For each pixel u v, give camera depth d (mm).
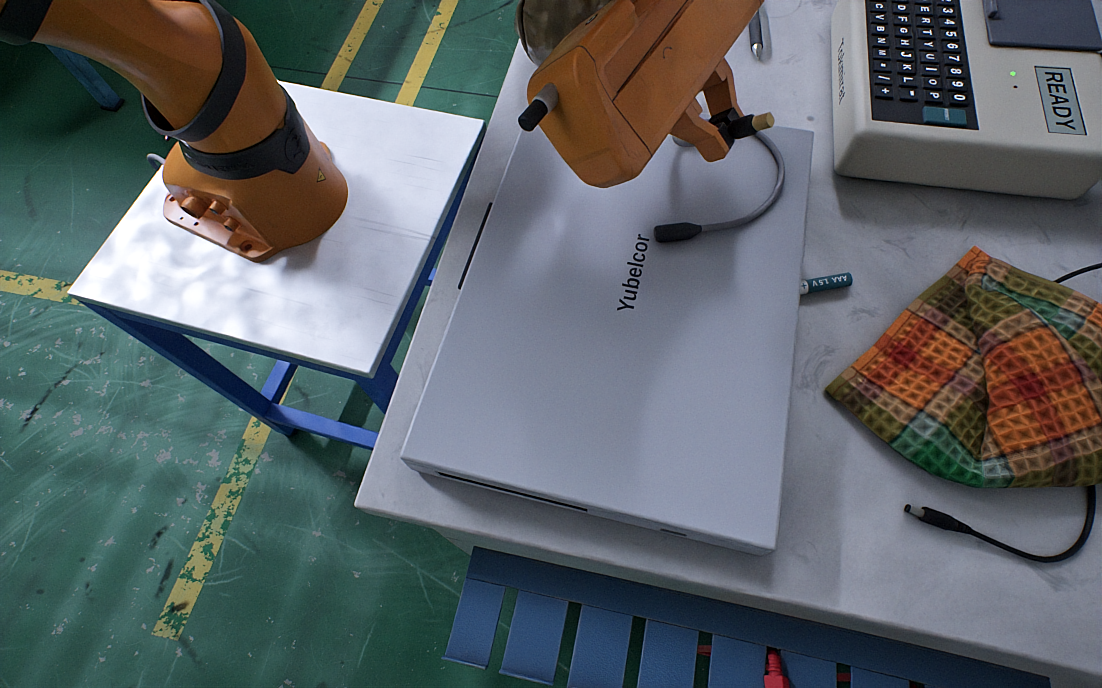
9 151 1548
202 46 513
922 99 474
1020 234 480
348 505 1132
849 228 487
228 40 527
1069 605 363
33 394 1250
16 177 1509
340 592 1066
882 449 407
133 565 1096
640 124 330
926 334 430
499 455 376
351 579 1075
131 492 1154
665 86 341
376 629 1038
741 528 353
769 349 403
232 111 557
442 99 1593
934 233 482
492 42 1686
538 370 401
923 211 492
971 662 393
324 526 1117
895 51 498
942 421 391
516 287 430
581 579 421
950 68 484
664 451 375
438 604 1053
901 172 487
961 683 388
